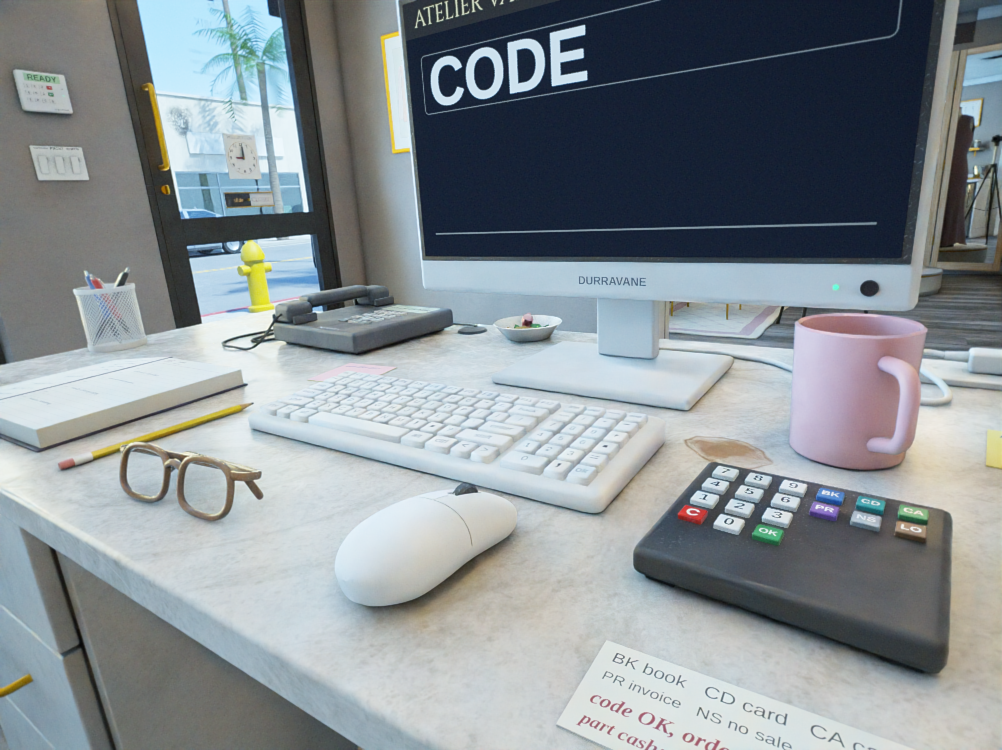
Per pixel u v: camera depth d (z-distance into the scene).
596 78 0.577
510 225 0.674
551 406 0.496
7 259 2.095
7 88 2.044
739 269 0.552
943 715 0.219
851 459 0.405
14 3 2.035
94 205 2.300
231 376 0.682
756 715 0.222
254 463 0.477
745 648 0.256
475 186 0.686
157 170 2.478
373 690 0.245
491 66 0.635
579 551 0.333
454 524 0.304
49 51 2.131
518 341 0.837
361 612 0.293
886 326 0.432
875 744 0.208
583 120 0.595
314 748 0.855
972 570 0.298
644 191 0.580
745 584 0.269
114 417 0.579
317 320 0.900
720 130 0.528
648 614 0.280
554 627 0.275
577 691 0.237
